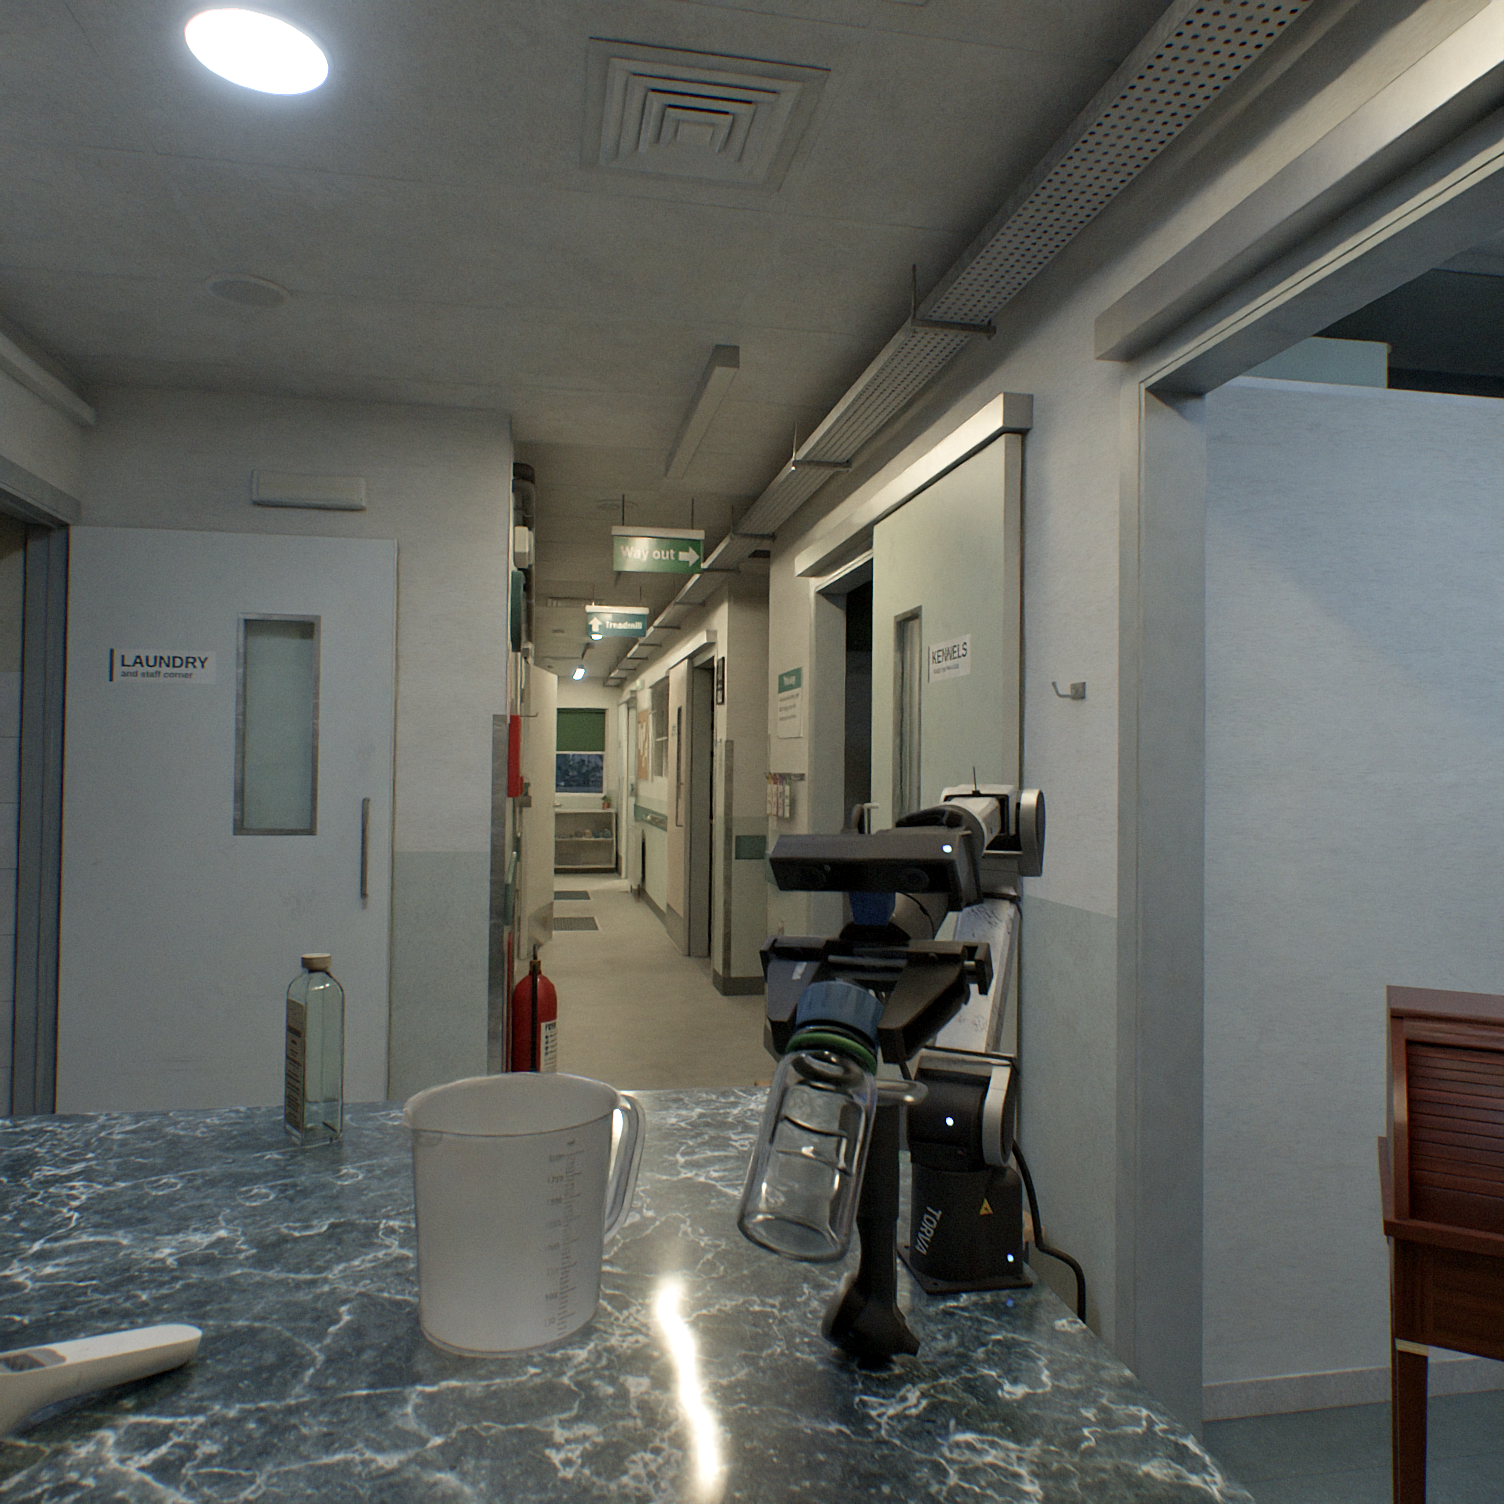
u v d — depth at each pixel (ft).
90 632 11.008
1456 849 7.993
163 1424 2.283
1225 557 7.687
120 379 11.217
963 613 9.191
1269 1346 7.646
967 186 7.329
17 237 8.200
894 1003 2.155
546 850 27.304
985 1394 2.429
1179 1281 6.759
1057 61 6.022
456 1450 2.208
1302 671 7.784
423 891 11.858
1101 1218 7.197
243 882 11.210
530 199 7.563
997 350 9.047
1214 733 7.648
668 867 28.825
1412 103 4.441
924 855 2.260
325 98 6.444
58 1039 10.894
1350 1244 7.777
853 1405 2.381
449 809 11.923
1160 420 6.834
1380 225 4.903
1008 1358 2.579
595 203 7.607
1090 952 7.392
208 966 11.140
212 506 11.529
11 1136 4.023
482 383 11.209
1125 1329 6.845
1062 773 7.822
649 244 8.193
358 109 6.548
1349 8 5.145
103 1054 10.961
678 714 27.392
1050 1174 7.908
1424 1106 4.915
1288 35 5.565
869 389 10.003
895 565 10.954
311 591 11.370
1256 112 5.805
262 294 9.038
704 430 12.021
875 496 11.428
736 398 11.572
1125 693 6.960
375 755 11.449
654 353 10.344
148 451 11.423
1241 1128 7.635
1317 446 7.837
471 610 12.002
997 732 8.480
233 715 11.221
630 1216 3.371
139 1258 3.046
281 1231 3.233
